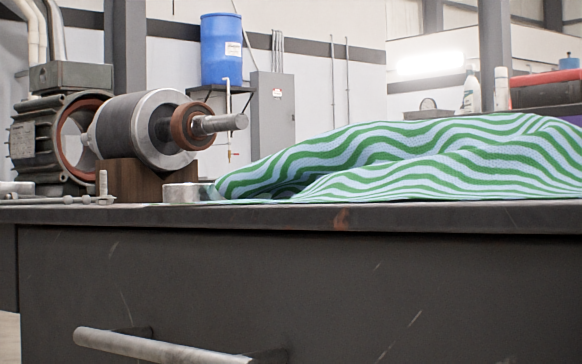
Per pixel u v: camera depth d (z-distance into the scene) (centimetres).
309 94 1048.2
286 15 1029.3
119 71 866.4
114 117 90.8
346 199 43.9
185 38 932.4
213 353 47.2
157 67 909.3
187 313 55.7
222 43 913.2
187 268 55.7
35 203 79.8
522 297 38.1
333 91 1069.4
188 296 55.6
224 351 53.0
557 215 33.0
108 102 94.0
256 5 1000.0
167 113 91.5
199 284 54.8
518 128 49.7
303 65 1043.7
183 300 56.0
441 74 1397.0
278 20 1020.9
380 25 1135.4
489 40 1271.5
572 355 36.3
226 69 913.0
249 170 56.6
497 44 1261.5
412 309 42.6
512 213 34.4
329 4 1076.3
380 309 44.1
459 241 40.7
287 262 49.0
